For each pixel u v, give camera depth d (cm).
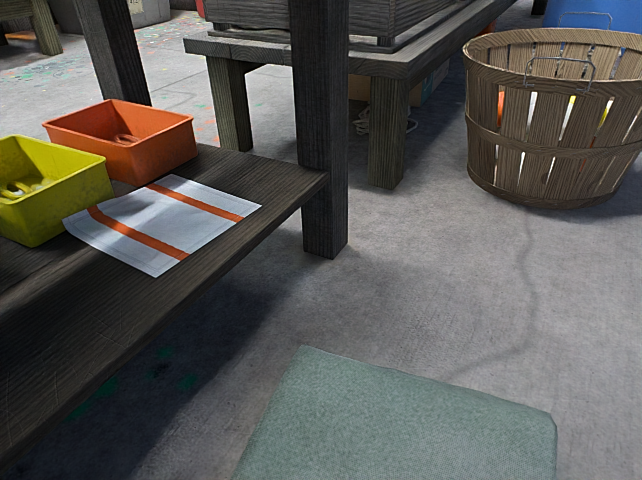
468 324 80.4
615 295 85.2
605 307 82.8
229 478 60.1
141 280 61.0
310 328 80.8
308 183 81.0
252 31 119.2
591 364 72.9
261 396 69.9
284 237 103.4
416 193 117.3
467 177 123.2
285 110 168.5
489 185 115.0
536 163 103.3
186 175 84.9
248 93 185.2
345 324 81.3
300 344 77.9
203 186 81.1
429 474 54.1
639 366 72.4
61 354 51.2
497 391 69.4
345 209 94.9
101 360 50.3
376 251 98.2
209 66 126.8
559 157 100.1
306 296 87.5
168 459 62.5
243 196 78.0
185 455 62.8
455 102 169.2
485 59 123.8
